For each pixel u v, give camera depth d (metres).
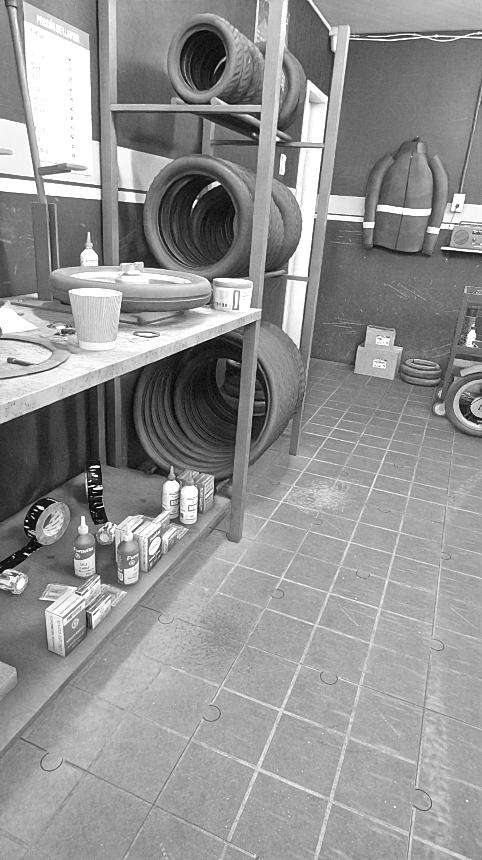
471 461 2.861
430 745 1.268
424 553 2.018
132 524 1.521
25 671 1.161
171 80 1.694
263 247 1.709
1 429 1.660
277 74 1.528
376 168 3.952
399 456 2.851
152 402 2.380
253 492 2.363
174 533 1.624
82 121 1.703
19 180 1.525
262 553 1.942
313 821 1.087
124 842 1.025
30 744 1.197
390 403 3.688
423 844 1.061
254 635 1.559
